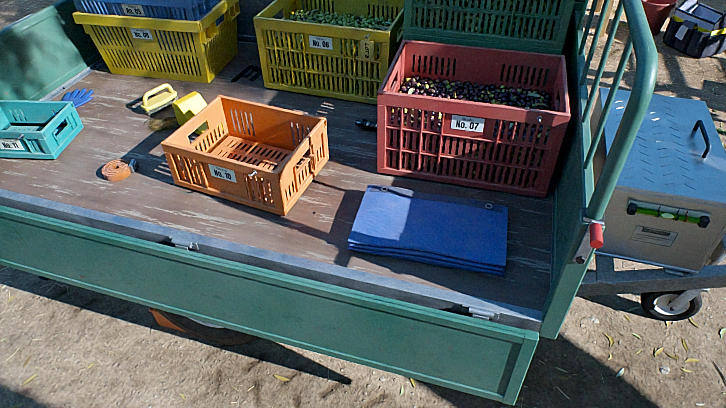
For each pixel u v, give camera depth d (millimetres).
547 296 1168
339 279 1306
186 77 2078
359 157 1670
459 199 1427
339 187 1557
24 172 1649
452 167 1512
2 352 1843
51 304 2007
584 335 1853
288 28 1806
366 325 1328
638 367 1750
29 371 1783
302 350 1831
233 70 2154
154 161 1678
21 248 1646
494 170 1490
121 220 1465
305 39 1824
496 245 1294
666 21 3987
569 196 1246
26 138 1630
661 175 1311
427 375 1382
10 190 1580
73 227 1473
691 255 1365
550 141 1365
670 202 1278
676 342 1818
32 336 1894
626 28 3894
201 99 1822
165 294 1540
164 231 1427
